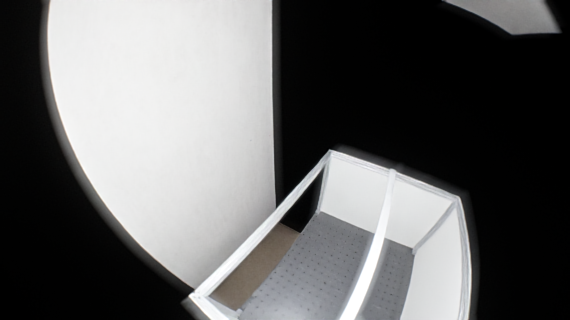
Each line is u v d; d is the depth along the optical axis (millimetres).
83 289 76
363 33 768
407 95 808
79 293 63
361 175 1051
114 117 462
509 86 332
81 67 264
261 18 919
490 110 498
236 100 1037
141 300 221
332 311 747
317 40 933
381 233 568
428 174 926
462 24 394
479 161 651
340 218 1338
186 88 720
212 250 1255
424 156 899
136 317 147
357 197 1147
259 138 1380
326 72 1018
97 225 278
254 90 1143
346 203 1229
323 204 1372
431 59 624
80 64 255
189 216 970
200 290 407
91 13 189
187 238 989
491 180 493
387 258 1003
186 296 652
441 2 401
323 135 1264
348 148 1201
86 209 255
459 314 226
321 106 1160
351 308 356
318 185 1530
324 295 840
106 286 139
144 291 278
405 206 947
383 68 815
